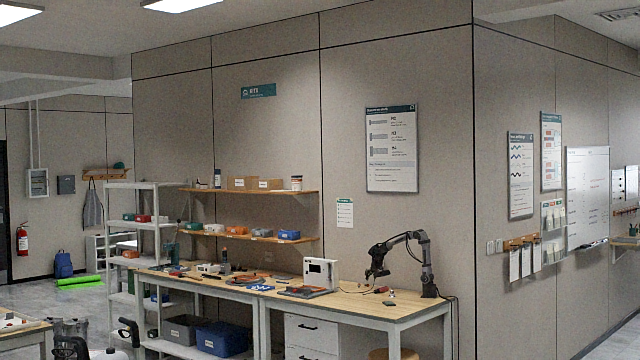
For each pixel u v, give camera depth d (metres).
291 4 4.410
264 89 5.049
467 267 3.938
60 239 9.826
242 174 5.276
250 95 5.160
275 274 4.880
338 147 4.579
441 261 4.059
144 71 6.146
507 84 4.226
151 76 6.072
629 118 6.530
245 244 5.291
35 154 9.509
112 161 10.503
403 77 4.185
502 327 4.210
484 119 3.970
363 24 4.381
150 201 6.178
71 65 6.176
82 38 5.461
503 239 4.204
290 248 4.946
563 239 5.075
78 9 4.410
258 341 4.229
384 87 4.289
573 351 5.294
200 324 5.102
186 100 5.729
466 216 3.926
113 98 10.503
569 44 5.135
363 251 4.472
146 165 6.196
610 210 5.981
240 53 5.224
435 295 3.974
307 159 4.785
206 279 4.736
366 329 4.027
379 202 4.361
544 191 4.751
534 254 4.519
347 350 3.878
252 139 5.176
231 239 5.406
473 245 3.904
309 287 4.295
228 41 5.316
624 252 6.442
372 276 4.430
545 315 4.797
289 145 4.902
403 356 3.818
